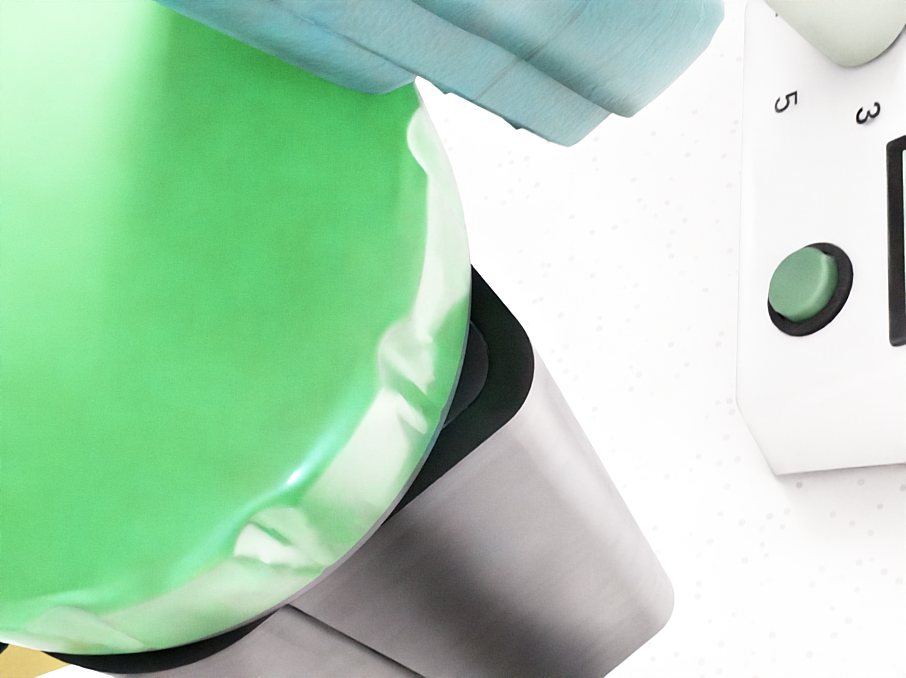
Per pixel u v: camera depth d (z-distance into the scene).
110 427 0.101
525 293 0.414
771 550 0.369
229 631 0.116
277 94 0.103
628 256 0.409
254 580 0.107
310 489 0.101
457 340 0.113
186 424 0.100
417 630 0.140
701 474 0.381
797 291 0.348
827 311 0.346
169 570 0.100
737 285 0.397
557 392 0.126
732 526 0.373
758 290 0.361
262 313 0.101
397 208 0.102
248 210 0.102
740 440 0.381
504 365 0.117
